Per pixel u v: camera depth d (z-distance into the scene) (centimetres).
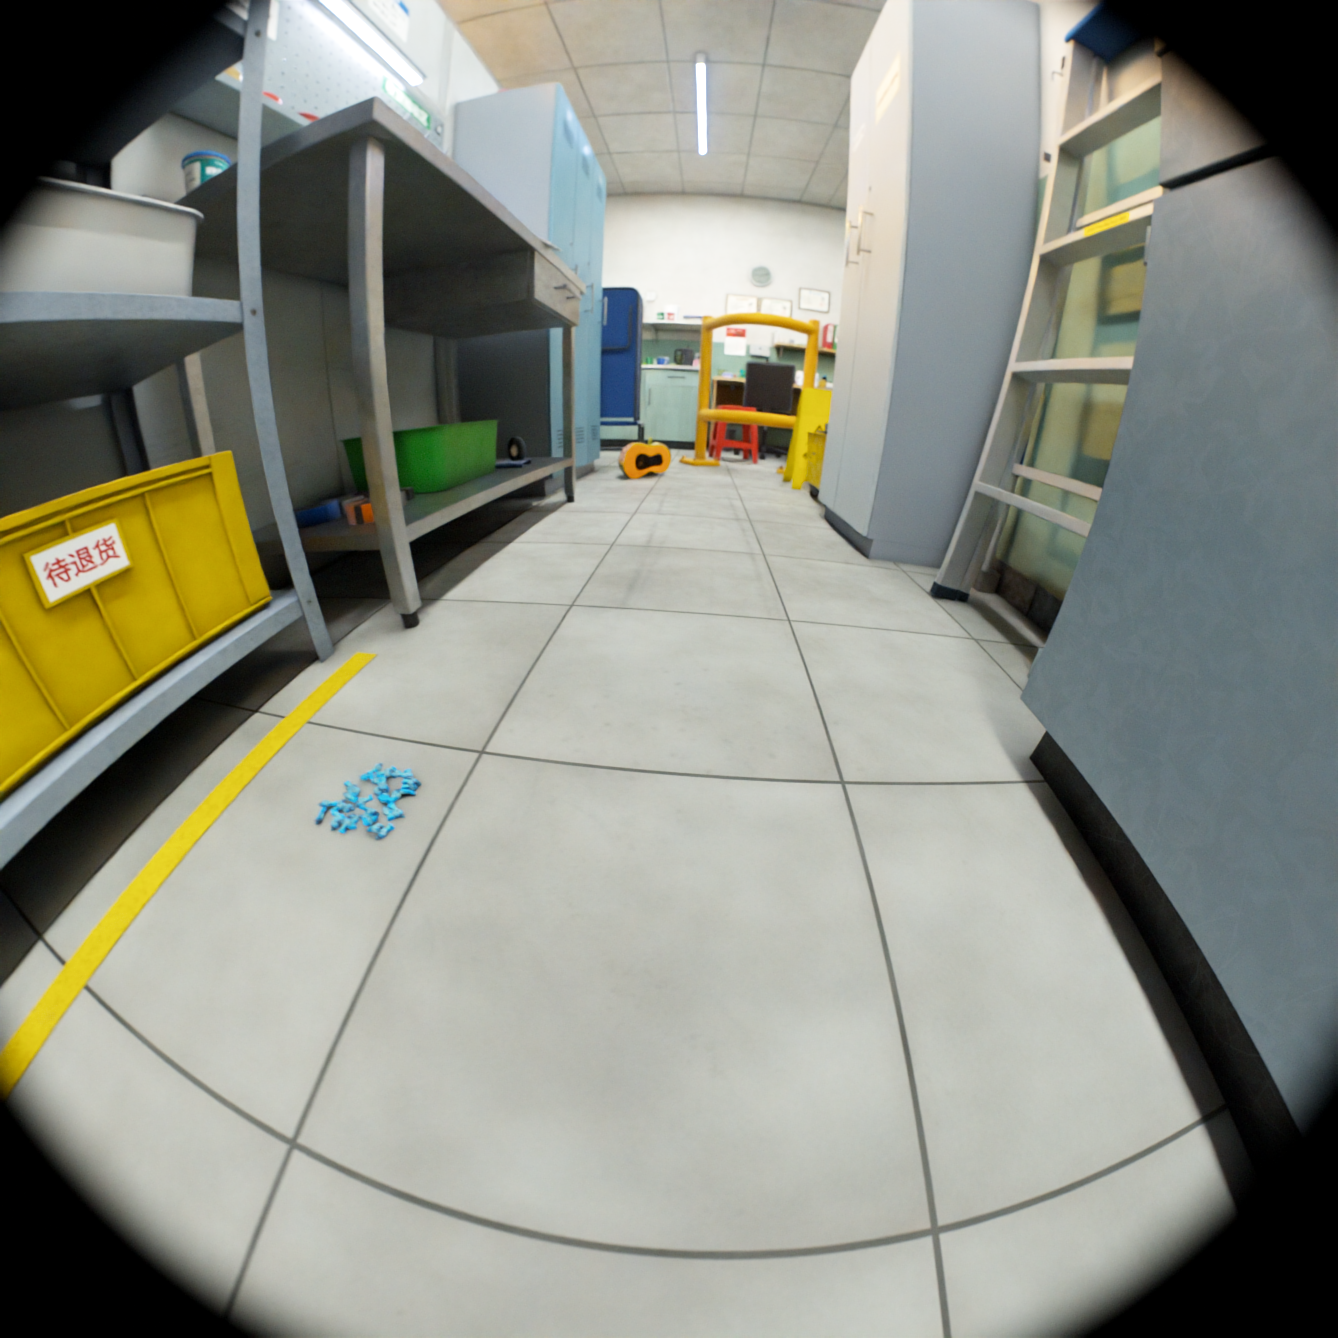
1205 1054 13.4
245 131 18.4
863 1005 24.8
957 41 35.1
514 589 86.6
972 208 62.1
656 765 46.6
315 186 34.9
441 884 32.2
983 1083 18.2
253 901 26.5
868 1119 17.8
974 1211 11.3
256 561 47.3
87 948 16.3
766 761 47.6
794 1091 20.0
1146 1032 17.1
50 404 25.4
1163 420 21.7
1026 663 69.6
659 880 34.7
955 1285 7.9
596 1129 17.9
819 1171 15.4
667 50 117.5
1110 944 24.6
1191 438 19.4
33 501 27.0
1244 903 13.5
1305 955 8.2
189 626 37.9
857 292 103.6
